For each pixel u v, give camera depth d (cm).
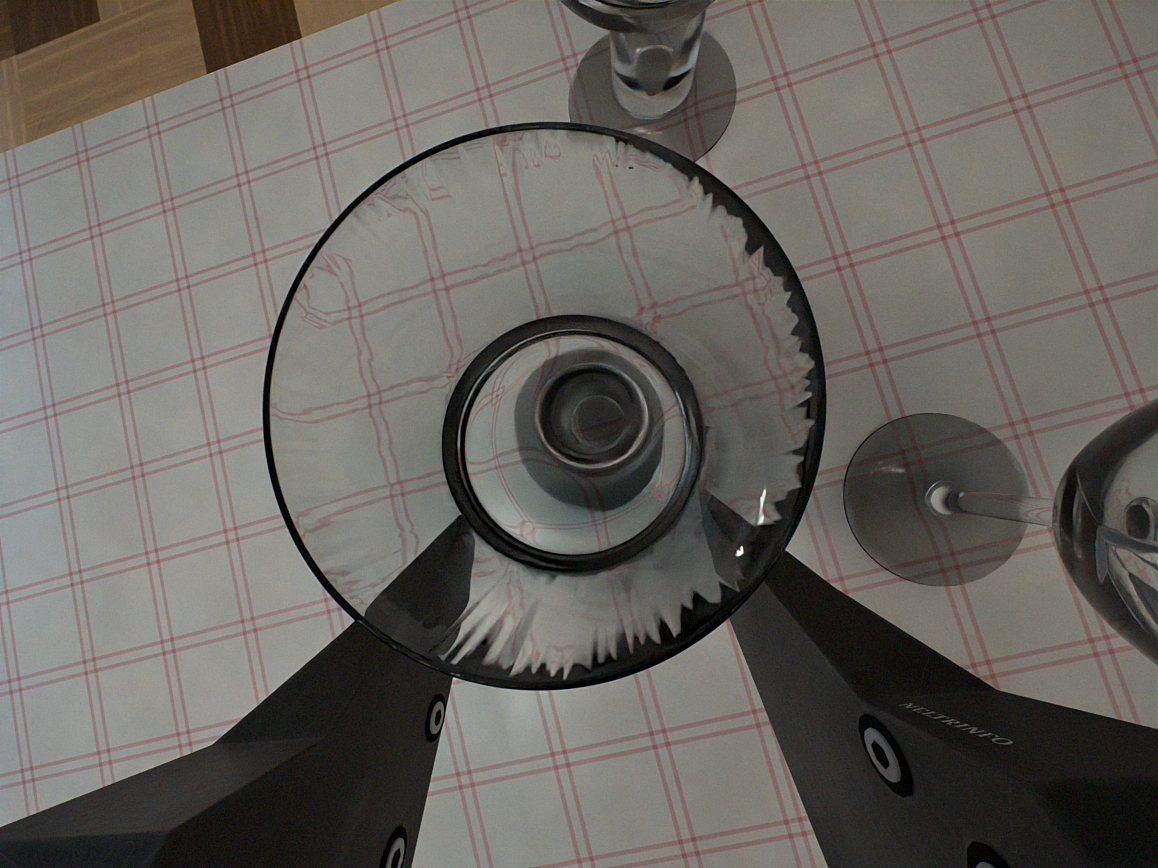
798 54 20.5
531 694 19.9
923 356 19.0
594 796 19.3
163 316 23.3
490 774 19.9
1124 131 18.7
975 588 18.2
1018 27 19.5
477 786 19.9
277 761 5.7
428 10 22.7
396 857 7.8
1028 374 18.5
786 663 7.9
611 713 19.5
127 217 23.9
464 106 22.2
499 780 19.8
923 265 19.3
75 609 22.7
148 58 24.6
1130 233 18.4
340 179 22.6
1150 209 18.4
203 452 22.5
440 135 22.2
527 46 22.0
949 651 18.2
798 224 20.0
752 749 18.7
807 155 20.1
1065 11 19.3
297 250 22.7
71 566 22.9
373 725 7.4
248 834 5.1
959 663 18.1
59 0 25.5
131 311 23.5
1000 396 18.6
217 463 22.4
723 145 20.6
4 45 25.8
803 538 19.1
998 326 18.8
